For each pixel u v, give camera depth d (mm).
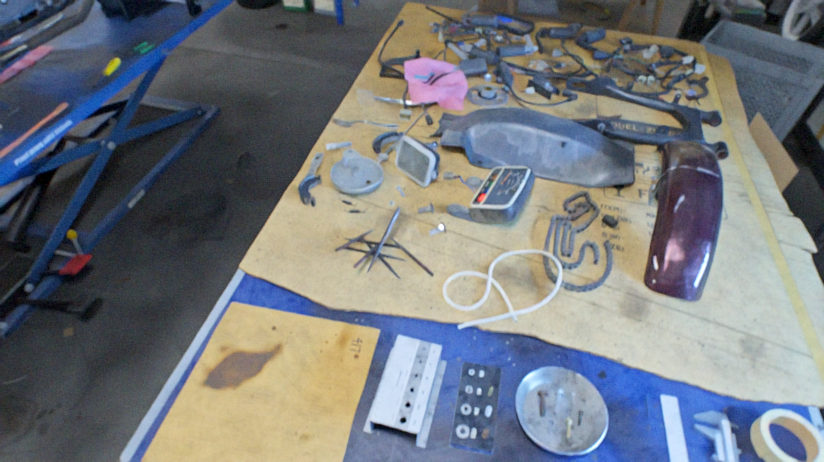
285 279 967
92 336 1690
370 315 931
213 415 783
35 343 1662
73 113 1710
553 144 1191
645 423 807
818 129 2535
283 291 962
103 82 1837
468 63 1510
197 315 1766
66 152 1852
